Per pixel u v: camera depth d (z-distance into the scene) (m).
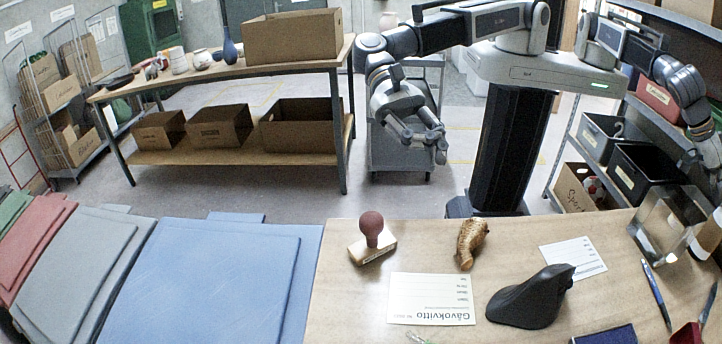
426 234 0.415
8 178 1.293
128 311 0.380
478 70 0.790
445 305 0.318
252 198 1.894
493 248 0.386
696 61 0.739
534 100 1.012
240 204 1.843
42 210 0.568
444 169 2.135
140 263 0.491
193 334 0.375
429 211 1.782
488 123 1.167
